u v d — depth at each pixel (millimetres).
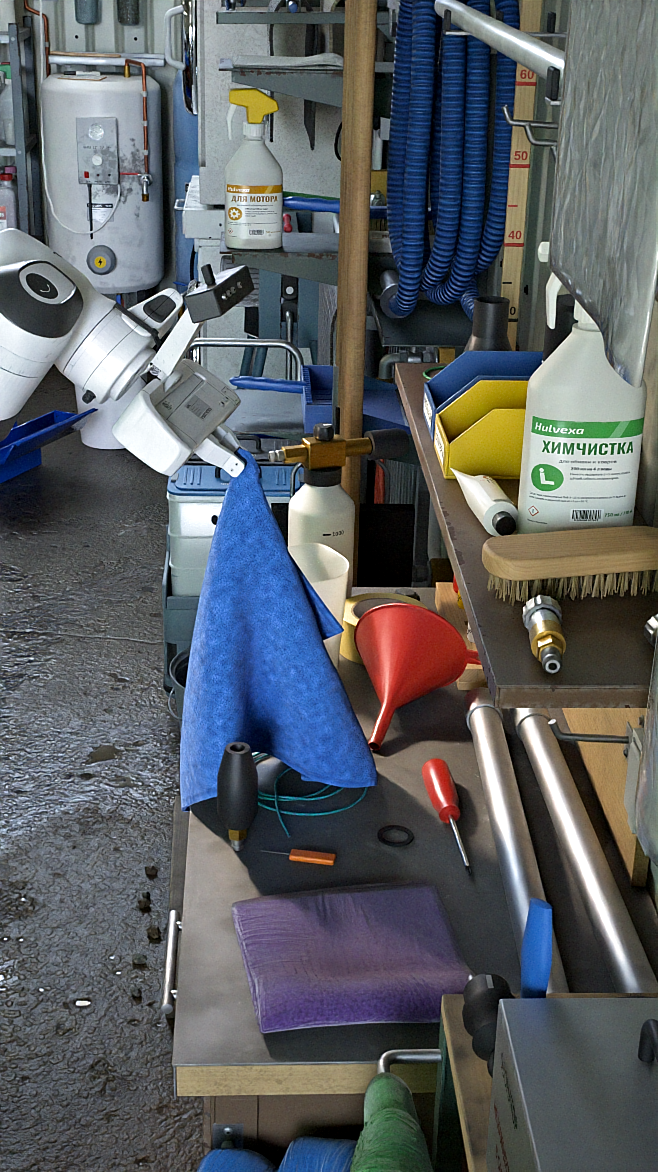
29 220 5938
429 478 1597
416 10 2091
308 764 1627
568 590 1315
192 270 5612
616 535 1328
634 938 1365
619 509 1401
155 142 5880
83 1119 2371
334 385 2470
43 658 3803
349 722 1624
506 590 1310
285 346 3555
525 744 1704
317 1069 1265
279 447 3552
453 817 1579
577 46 848
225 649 1543
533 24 1909
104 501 4813
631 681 1171
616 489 1392
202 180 4282
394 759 1708
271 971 1335
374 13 2000
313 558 1972
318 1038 1284
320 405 2521
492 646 1221
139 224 5917
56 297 1401
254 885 1482
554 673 1180
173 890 2751
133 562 4372
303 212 4277
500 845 1506
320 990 1293
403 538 2479
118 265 5933
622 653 1216
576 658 1205
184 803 1615
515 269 2030
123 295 6459
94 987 2656
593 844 1497
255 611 1565
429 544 2909
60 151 5796
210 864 1512
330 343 2839
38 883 2932
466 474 1523
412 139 2125
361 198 2089
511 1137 919
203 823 1579
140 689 3665
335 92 2408
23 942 2766
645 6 701
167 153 6235
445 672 1799
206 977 1353
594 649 1221
